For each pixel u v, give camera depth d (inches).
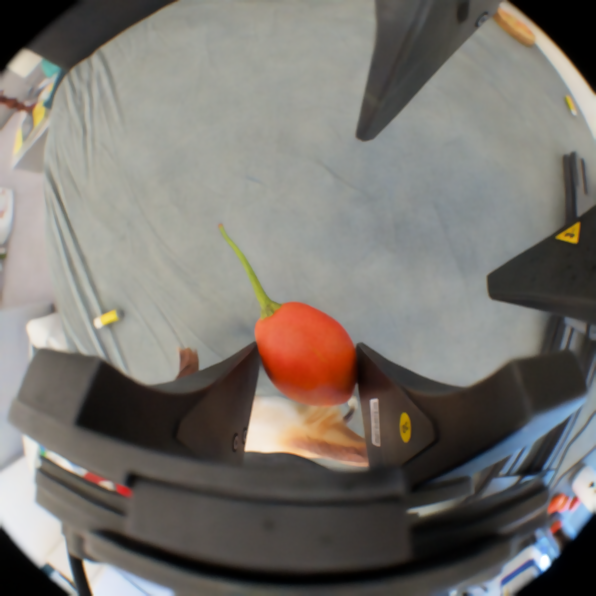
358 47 10.55
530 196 10.45
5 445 26.57
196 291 12.78
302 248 12.13
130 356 13.68
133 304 13.30
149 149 12.24
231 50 11.20
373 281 11.95
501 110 9.87
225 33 11.00
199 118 11.88
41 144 21.24
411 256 11.62
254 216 12.18
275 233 12.17
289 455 13.14
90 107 12.47
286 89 11.29
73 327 14.08
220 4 10.62
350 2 9.87
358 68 10.75
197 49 11.35
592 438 10.92
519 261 2.57
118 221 12.95
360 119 2.32
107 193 12.86
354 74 10.84
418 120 10.81
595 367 9.32
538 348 11.27
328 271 12.13
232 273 12.55
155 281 13.03
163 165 12.23
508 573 4.64
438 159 10.96
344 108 11.20
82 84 12.26
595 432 10.91
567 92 8.12
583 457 11.11
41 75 33.95
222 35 11.05
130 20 11.34
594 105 6.55
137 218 12.79
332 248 12.01
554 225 10.38
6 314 30.09
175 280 12.86
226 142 11.92
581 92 7.29
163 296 13.06
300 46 10.84
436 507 12.96
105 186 12.82
